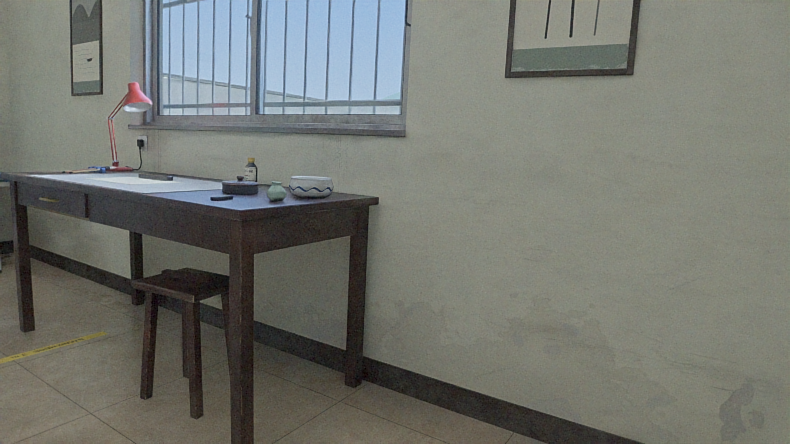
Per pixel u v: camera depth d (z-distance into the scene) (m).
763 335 1.254
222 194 1.646
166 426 1.574
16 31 3.410
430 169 1.734
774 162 1.206
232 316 1.388
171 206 1.451
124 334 2.297
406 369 1.874
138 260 2.679
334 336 2.053
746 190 1.245
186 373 1.903
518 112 1.547
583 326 1.504
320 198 1.677
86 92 2.913
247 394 1.426
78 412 1.615
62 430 1.507
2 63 3.501
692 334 1.345
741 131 1.237
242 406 1.415
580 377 1.524
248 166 2.061
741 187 1.250
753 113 1.219
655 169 1.355
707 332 1.324
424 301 1.801
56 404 1.652
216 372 1.975
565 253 1.512
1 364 1.908
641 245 1.394
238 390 1.409
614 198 1.421
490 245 1.642
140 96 2.371
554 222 1.521
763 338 1.254
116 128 2.795
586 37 1.409
